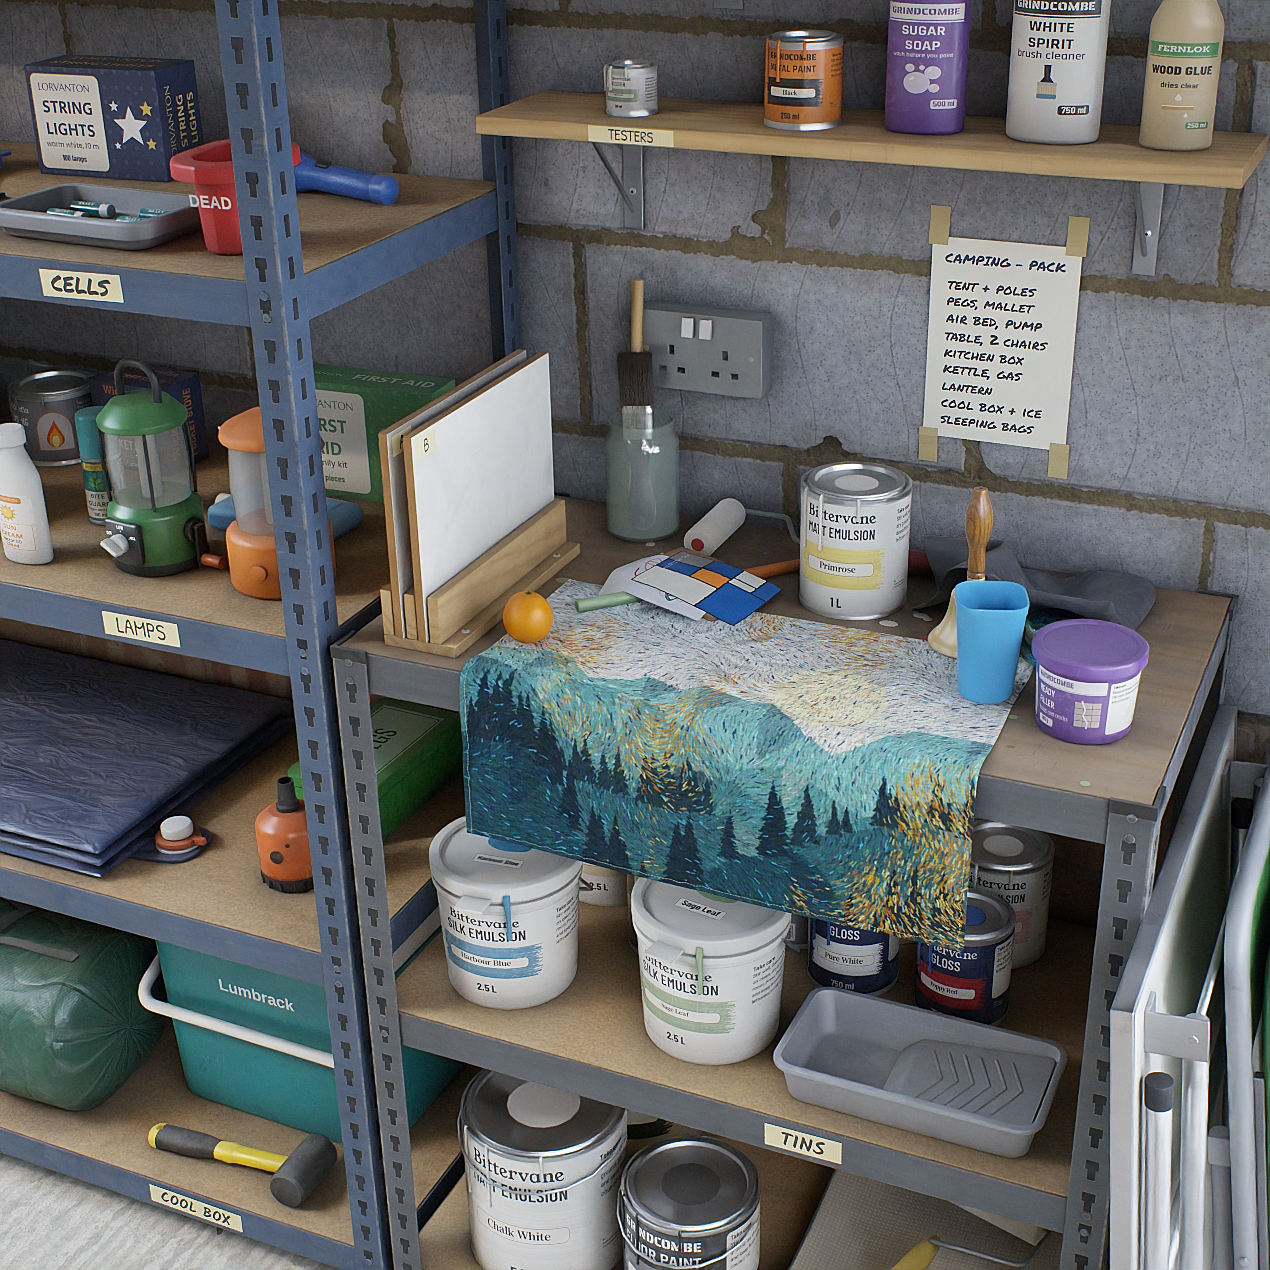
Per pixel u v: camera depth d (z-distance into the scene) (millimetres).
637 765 1715
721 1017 1875
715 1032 1884
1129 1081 1476
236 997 2312
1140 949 1526
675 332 1995
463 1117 2101
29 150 2240
